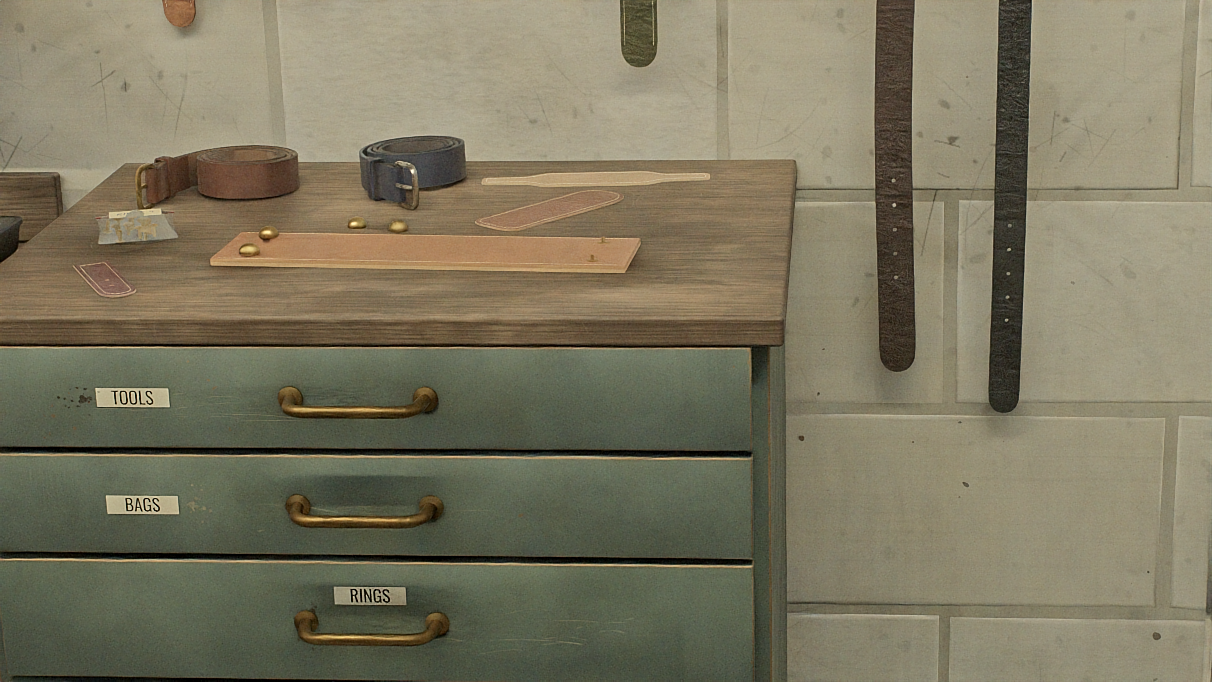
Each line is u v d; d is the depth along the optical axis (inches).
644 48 91.60
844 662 99.89
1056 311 94.45
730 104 93.13
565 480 75.71
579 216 85.66
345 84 94.36
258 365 75.49
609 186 89.82
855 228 94.18
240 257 80.73
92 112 95.67
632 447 75.15
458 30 93.28
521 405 75.07
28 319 75.70
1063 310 94.41
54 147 96.27
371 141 94.97
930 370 95.69
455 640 77.77
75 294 77.83
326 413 74.12
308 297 76.75
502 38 93.21
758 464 75.72
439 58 93.69
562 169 92.65
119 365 75.93
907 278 92.83
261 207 88.21
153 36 94.49
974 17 91.24
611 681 77.70
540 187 89.97
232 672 78.89
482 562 76.95
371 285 77.88
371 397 75.46
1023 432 96.12
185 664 78.96
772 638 78.04
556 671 77.78
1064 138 92.31
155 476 76.99
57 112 95.81
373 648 78.14
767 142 93.44
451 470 75.97
